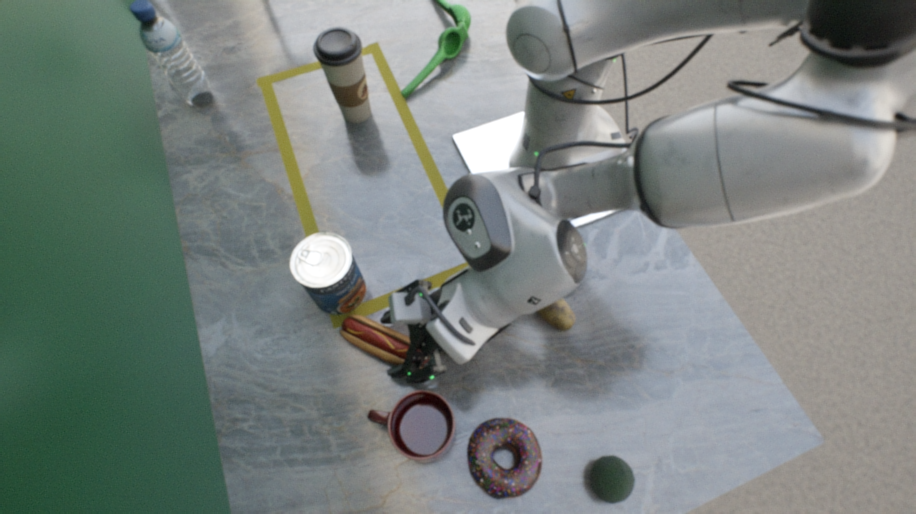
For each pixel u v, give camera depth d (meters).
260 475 0.684
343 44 0.822
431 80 1.012
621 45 0.547
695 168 0.402
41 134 0.560
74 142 0.624
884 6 0.314
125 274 0.626
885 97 0.354
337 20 1.096
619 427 0.706
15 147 0.505
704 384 0.732
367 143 0.941
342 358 0.756
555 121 0.722
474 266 0.560
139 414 0.543
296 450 0.698
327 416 0.718
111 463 0.469
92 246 0.576
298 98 0.994
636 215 0.863
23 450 0.378
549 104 0.699
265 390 0.736
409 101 0.987
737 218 0.418
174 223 0.851
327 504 0.667
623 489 0.624
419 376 0.666
